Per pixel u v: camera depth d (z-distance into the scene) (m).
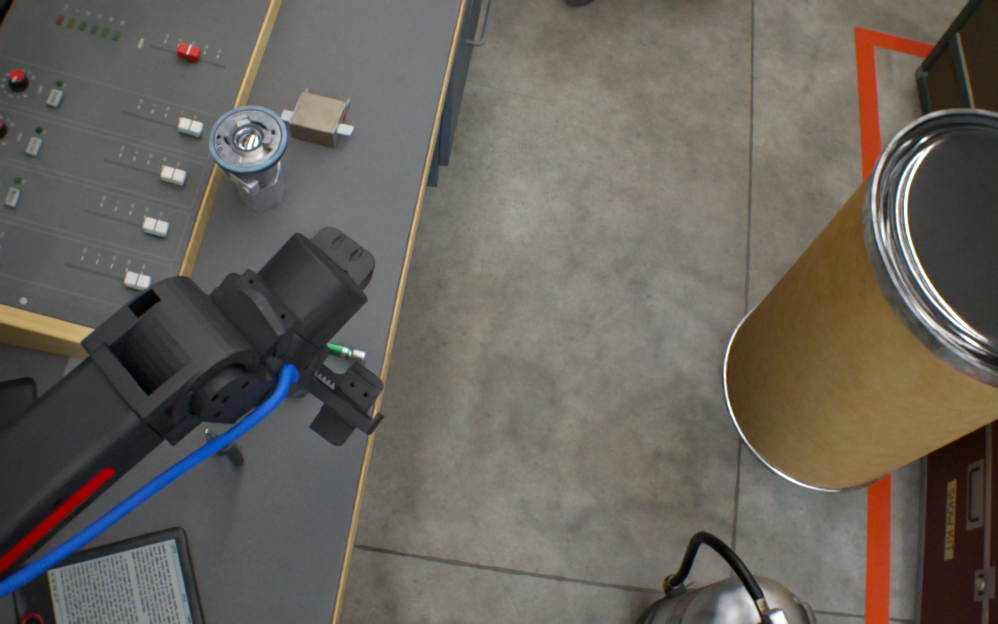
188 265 0.889
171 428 0.496
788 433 1.542
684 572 1.393
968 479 1.523
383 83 1.017
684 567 1.383
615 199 1.873
